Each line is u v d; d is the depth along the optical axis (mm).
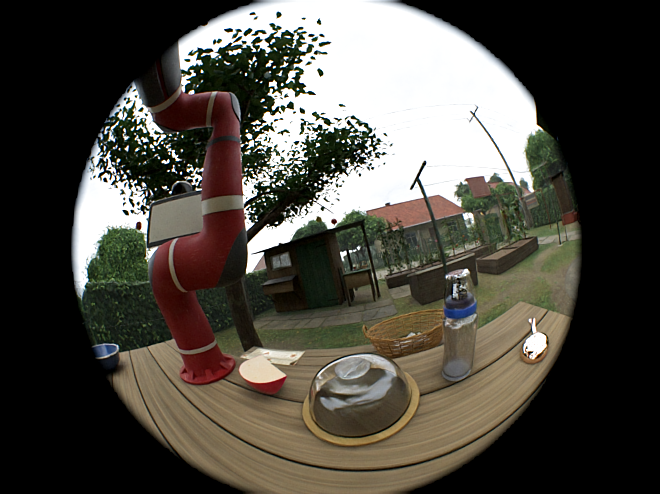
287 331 2538
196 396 154
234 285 1689
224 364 306
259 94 989
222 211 281
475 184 1420
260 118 1004
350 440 92
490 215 3745
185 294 284
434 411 97
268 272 4355
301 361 803
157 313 1500
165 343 406
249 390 227
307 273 4010
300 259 4081
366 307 2999
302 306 4018
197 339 274
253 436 96
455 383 130
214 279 282
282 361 772
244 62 402
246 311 1723
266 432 112
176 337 239
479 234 3894
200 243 265
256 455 56
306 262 4033
